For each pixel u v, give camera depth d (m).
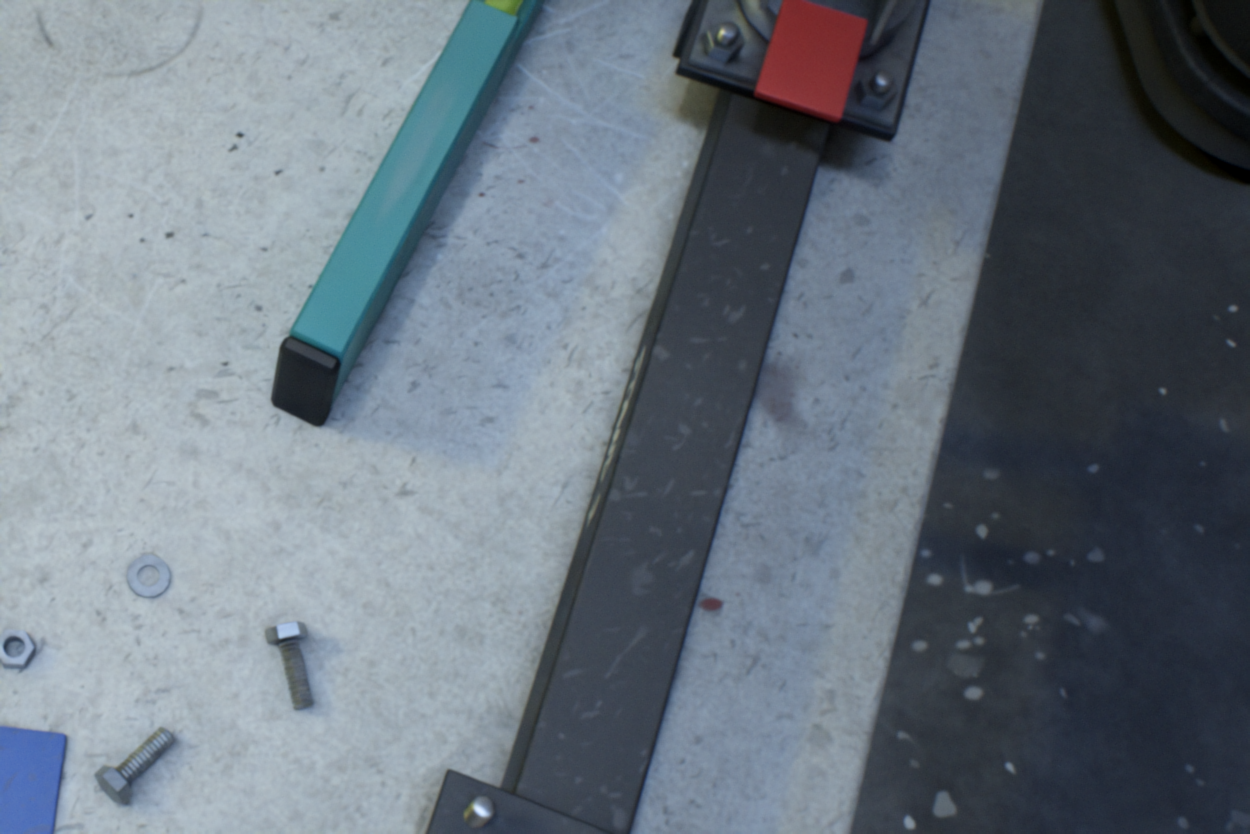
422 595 0.632
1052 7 1.675
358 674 0.621
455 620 0.628
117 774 0.595
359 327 0.624
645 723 0.572
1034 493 1.475
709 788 0.603
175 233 0.694
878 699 0.615
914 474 0.648
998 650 1.420
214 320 0.678
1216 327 1.535
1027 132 1.619
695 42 0.668
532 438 0.656
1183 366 1.520
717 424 0.614
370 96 0.719
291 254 0.690
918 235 0.689
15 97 0.722
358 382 0.667
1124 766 1.381
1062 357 1.525
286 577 0.636
